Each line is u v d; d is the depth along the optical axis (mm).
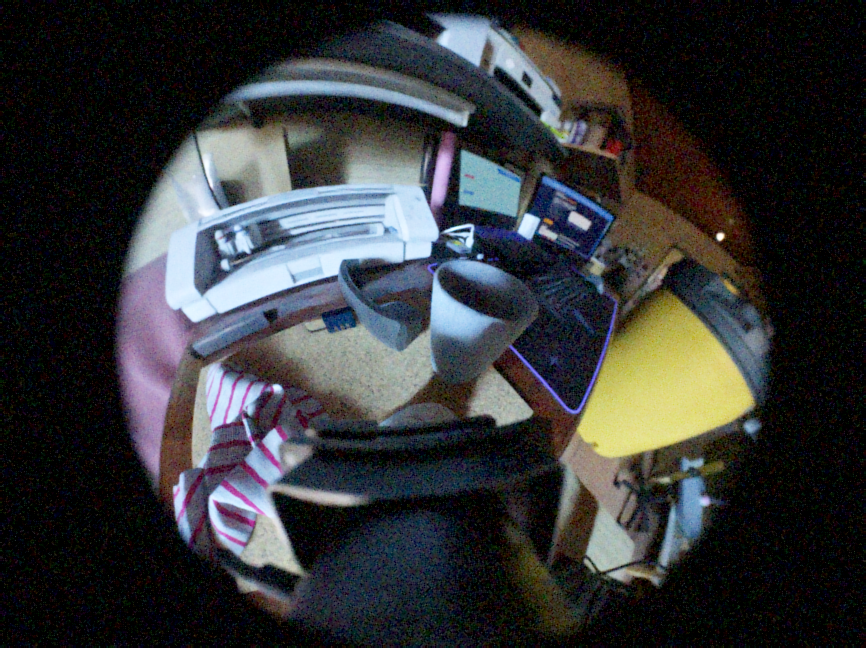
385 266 323
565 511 205
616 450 663
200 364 103
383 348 189
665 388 406
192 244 87
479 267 138
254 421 91
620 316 2615
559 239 717
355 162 346
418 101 147
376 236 309
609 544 132
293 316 195
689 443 465
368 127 271
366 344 187
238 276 159
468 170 377
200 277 108
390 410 145
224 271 162
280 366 142
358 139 289
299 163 253
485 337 97
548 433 50
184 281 87
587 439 824
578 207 560
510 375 202
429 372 180
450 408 158
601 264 1380
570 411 174
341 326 183
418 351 196
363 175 395
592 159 378
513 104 142
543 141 252
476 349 109
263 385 111
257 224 184
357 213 306
